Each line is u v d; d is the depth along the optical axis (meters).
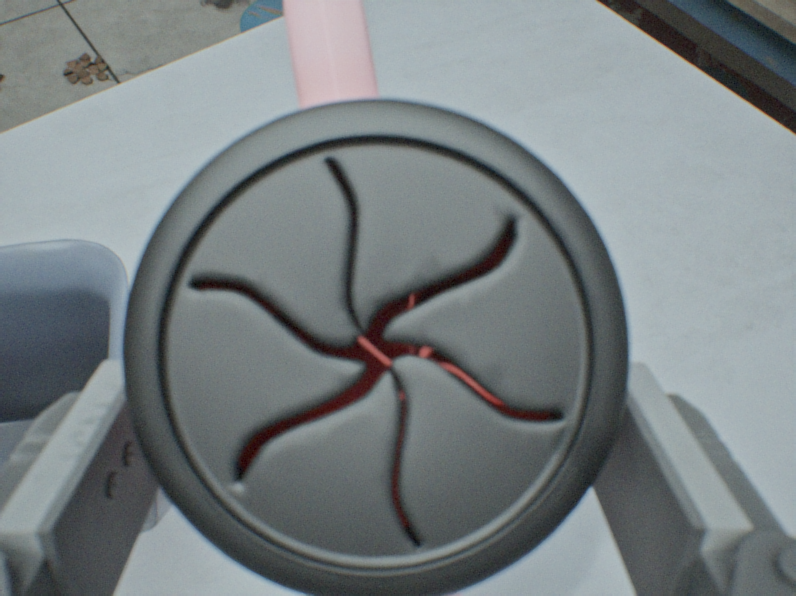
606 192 0.531
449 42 0.626
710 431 0.095
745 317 0.472
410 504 0.088
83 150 0.532
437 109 0.086
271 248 0.088
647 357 0.451
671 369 0.447
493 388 0.088
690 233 0.512
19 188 0.508
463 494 0.088
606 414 0.087
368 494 0.088
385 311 0.166
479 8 0.657
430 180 0.088
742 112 0.590
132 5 2.032
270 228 0.087
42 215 0.495
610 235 0.508
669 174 0.545
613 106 0.587
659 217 0.519
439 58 0.613
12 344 0.342
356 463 0.088
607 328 0.086
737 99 0.599
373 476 0.088
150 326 0.086
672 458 0.084
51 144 0.534
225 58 0.600
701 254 0.501
